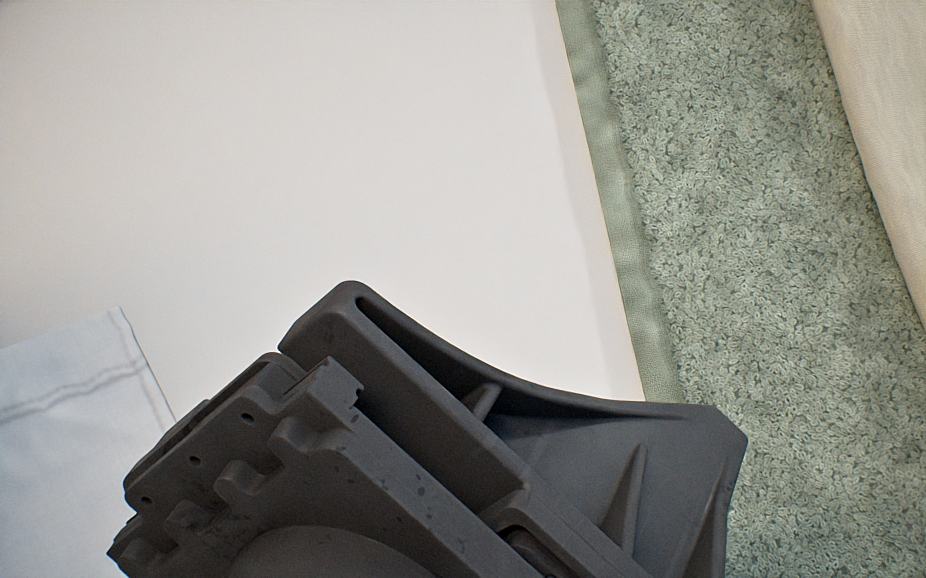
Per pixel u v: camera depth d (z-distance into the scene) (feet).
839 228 2.040
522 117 2.127
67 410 2.048
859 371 1.992
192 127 2.160
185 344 2.084
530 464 1.380
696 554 1.422
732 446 1.523
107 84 2.186
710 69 2.108
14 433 2.021
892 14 2.060
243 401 1.256
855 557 1.935
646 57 2.119
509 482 1.295
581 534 1.294
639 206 2.068
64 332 2.062
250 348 2.076
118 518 2.023
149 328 2.093
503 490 1.302
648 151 2.086
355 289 1.281
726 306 2.026
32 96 2.190
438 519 1.240
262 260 2.105
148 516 1.362
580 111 2.110
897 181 2.011
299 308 2.084
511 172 2.109
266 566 1.253
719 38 2.118
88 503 2.029
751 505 1.961
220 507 1.327
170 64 2.186
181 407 2.063
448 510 1.248
